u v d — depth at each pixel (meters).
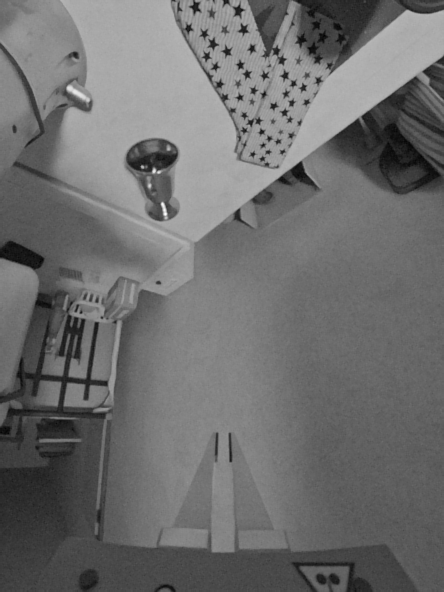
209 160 0.404
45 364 0.898
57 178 0.422
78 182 0.436
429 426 0.265
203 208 0.516
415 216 0.342
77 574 0.062
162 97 0.302
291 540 0.353
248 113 0.316
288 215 0.574
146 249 0.667
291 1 0.201
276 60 0.255
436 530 0.224
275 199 0.621
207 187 0.462
